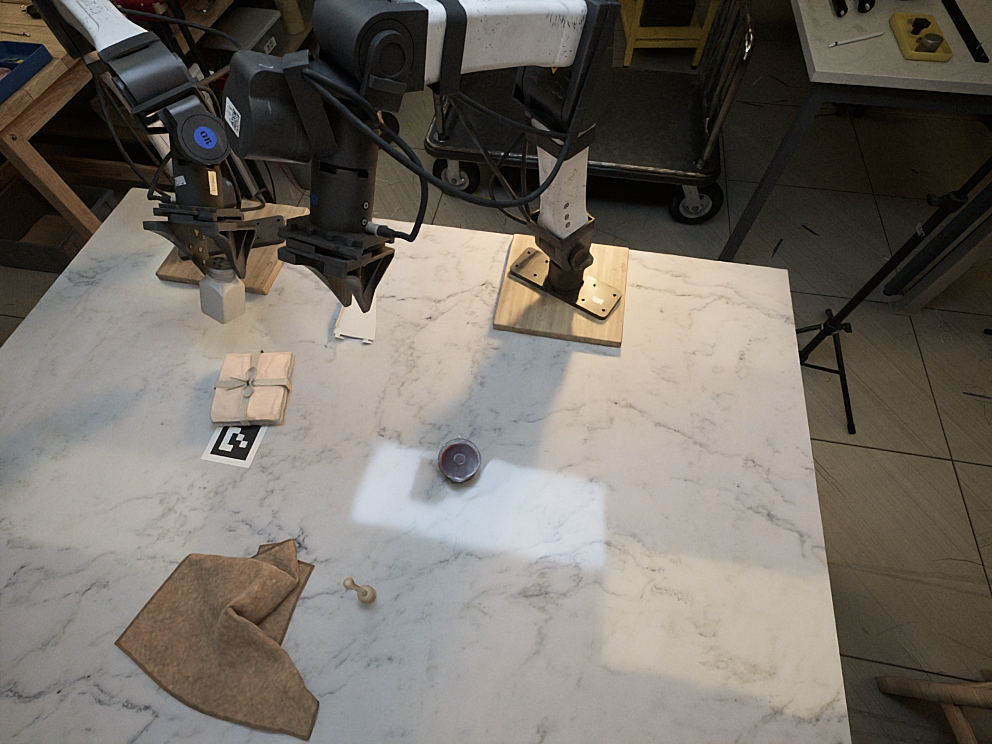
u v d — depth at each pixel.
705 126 1.765
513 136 1.866
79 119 2.108
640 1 2.325
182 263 0.942
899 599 1.313
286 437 0.775
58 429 0.791
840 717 0.580
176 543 0.697
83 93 2.180
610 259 0.922
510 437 0.766
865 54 1.248
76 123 2.094
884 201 2.064
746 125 2.341
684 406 0.786
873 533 1.399
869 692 1.212
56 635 0.642
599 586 0.657
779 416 0.774
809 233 1.983
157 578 0.674
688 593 0.650
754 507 0.704
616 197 2.112
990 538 1.385
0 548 0.699
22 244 1.821
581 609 0.643
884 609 1.302
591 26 0.464
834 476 1.484
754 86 2.496
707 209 1.937
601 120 1.904
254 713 0.588
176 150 0.630
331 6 0.369
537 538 0.689
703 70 1.942
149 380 0.833
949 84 1.192
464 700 0.597
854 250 1.932
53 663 0.626
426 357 0.843
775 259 1.918
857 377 1.650
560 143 0.578
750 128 2.329
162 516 0.717
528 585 0.659
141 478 0.746
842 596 1.320
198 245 0.724
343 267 0.436
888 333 1.734
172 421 0.793
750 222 1.652
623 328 0.864
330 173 0.425
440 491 0.726
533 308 0.869
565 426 0.774
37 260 1.905
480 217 2.070
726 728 0.577
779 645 0.618
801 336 1.736
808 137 2.285
